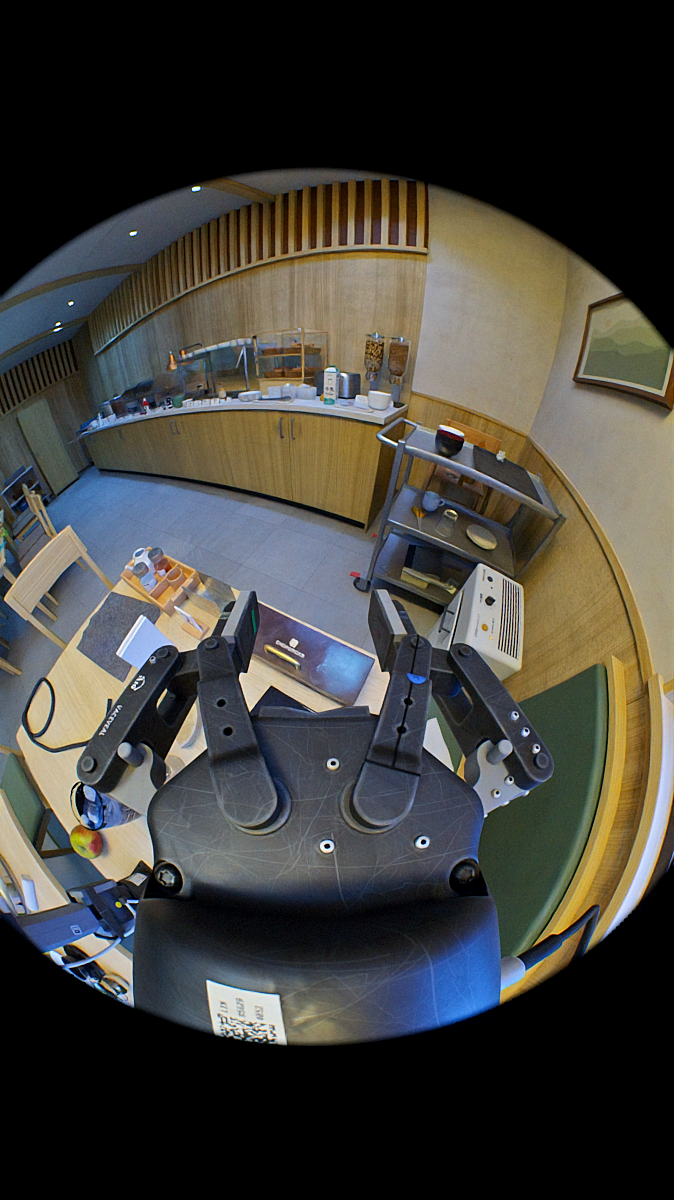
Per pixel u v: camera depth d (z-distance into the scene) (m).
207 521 1.846
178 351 1.473
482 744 0.057
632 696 0.186
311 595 1.436
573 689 0.329
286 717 0.064
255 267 0.615
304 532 1.745
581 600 0.456
